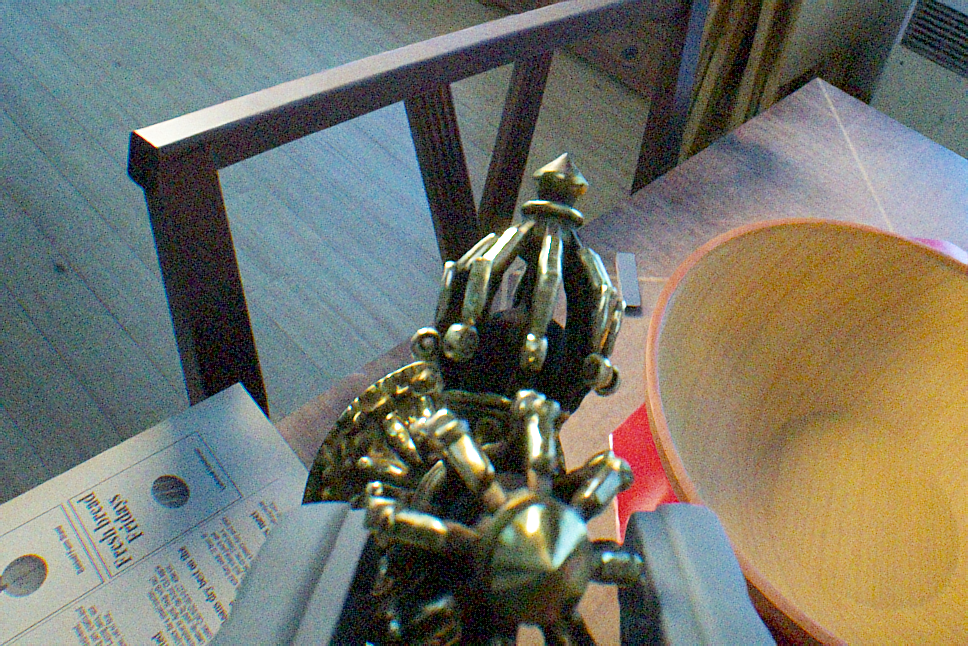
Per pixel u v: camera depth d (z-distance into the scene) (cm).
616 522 48.1
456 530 8.3
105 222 150.6
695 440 49.2
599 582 8.5
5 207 148.0
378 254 160.2
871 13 208.3
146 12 208.3
